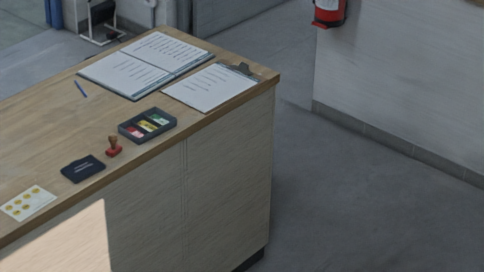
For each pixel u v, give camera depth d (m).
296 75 4.980
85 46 5.222
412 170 4.221
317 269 3.606
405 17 3.984
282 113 4.631
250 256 3.532
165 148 2.798
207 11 5.238
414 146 4.267
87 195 2.579
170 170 2.869
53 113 2.900
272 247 3.718
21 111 2.906
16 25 5.454
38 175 2.602
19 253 2.437
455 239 3.783
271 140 3.307
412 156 4.303
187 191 2.994
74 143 2.753
